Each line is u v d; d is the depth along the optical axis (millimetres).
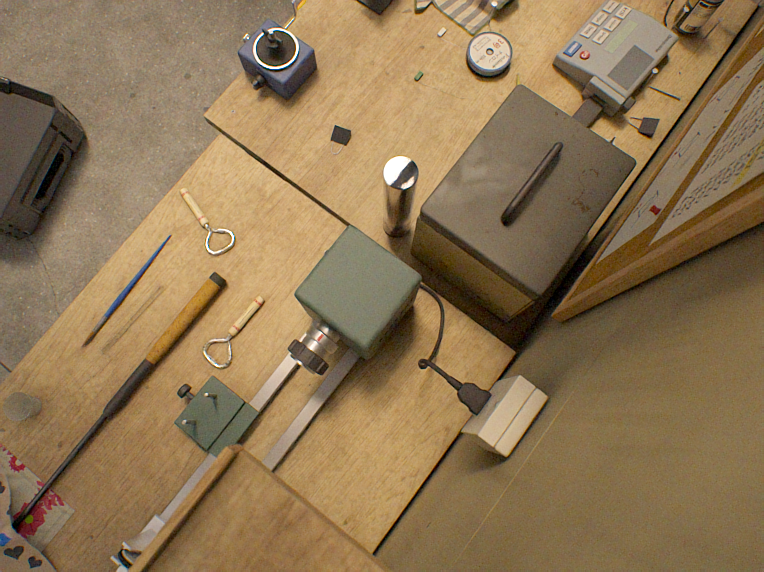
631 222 740
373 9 1157
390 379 953
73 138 1850
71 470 930
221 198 1023
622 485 311
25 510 906
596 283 682
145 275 996
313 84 1132
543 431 522
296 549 342
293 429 920
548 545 345
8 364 1768
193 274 995
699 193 518
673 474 271
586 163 835
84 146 1914
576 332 679
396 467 924
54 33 2005
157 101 1944
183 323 953
